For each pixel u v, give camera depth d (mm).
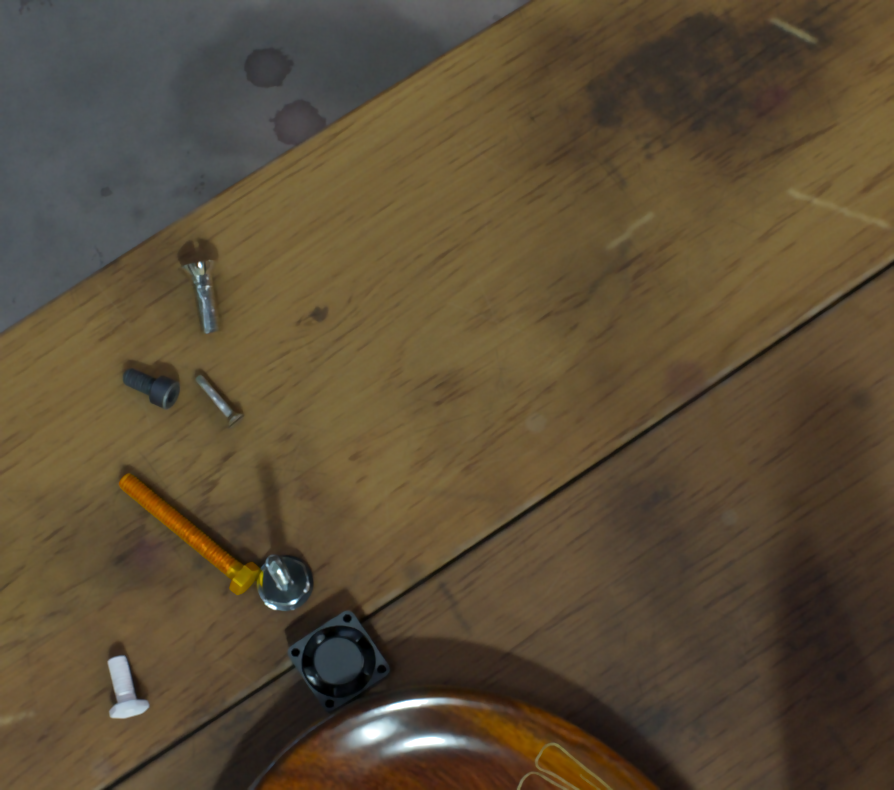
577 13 849
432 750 756
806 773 773
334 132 835
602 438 805
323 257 822
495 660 783
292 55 1700
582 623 786
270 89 1692
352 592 789
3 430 804
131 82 1693
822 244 825
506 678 781
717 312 817
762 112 839
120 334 813
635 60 844
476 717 753
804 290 820
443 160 832
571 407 808
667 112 838
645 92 840
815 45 846
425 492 799
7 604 787
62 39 1703
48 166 1675
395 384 809
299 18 1708
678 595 789
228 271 820
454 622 786
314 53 1700
